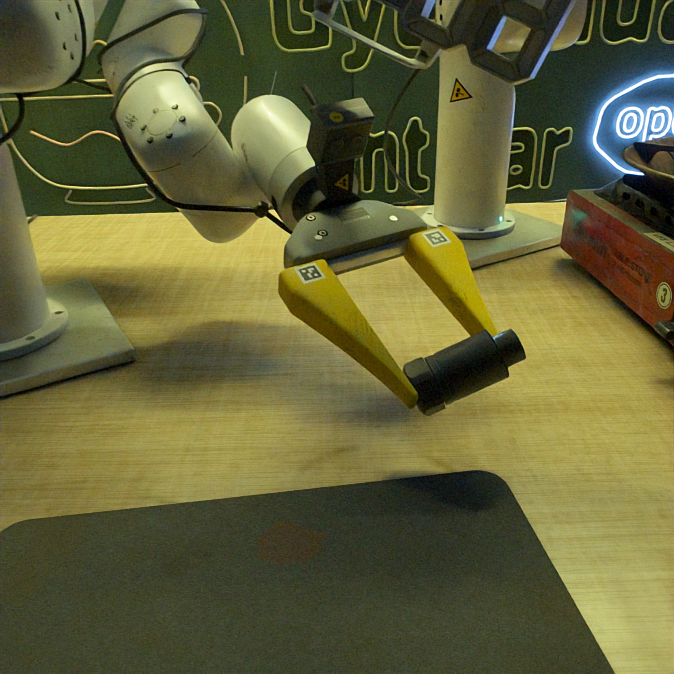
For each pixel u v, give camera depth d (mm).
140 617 339
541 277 745
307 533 391
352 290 725
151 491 432
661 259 576
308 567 367
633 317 646
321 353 597
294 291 460
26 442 484
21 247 570
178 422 503
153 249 866
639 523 394
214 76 1554
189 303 705
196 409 519
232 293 726
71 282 731
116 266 812
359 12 1491
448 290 483
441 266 491
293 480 438
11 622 338
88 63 1538
